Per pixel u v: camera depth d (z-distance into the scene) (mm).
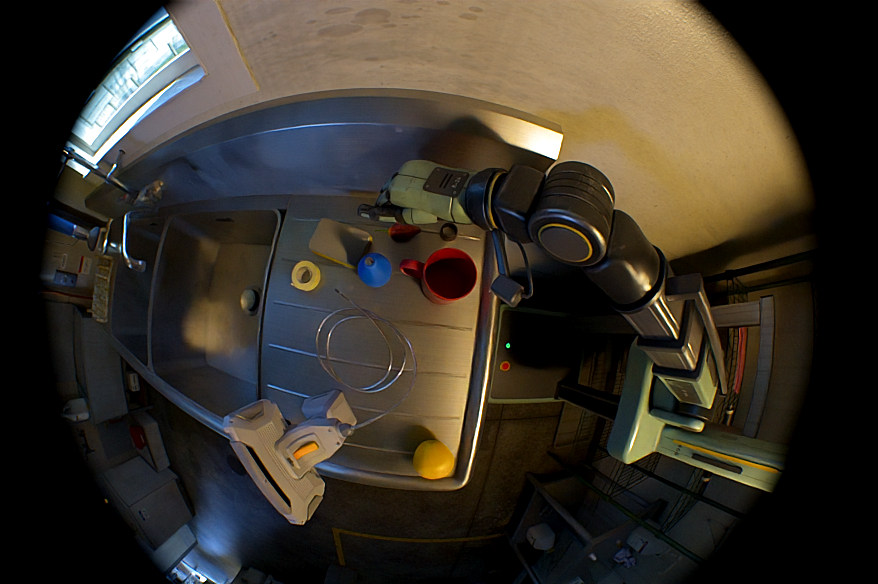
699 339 171
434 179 236
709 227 299
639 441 341
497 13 105
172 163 228
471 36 144
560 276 1092
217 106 186
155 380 327
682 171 214
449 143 292
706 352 163
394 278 459
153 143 172
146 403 835
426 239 475
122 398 519
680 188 255
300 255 446
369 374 432
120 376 566
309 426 261
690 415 223
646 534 307
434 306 460
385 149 315
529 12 93
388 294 455
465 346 456
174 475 768
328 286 445
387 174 385
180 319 514
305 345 426
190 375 485
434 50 171
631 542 344
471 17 116
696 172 192
